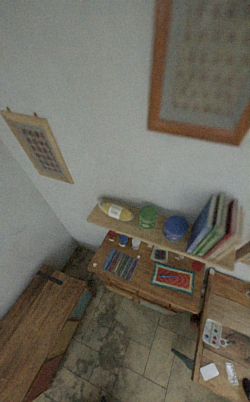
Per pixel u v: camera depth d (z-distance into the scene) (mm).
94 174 802
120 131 561
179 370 1431
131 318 1658
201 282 1015
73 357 1499
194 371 850
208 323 961
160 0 297
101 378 1415
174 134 482
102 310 1704
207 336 925
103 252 1141
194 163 553
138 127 525
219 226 494
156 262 1086
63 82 500
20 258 1248
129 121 520
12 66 520
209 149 497
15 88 580
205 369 851
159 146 551
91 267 1085
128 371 1436
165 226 703
